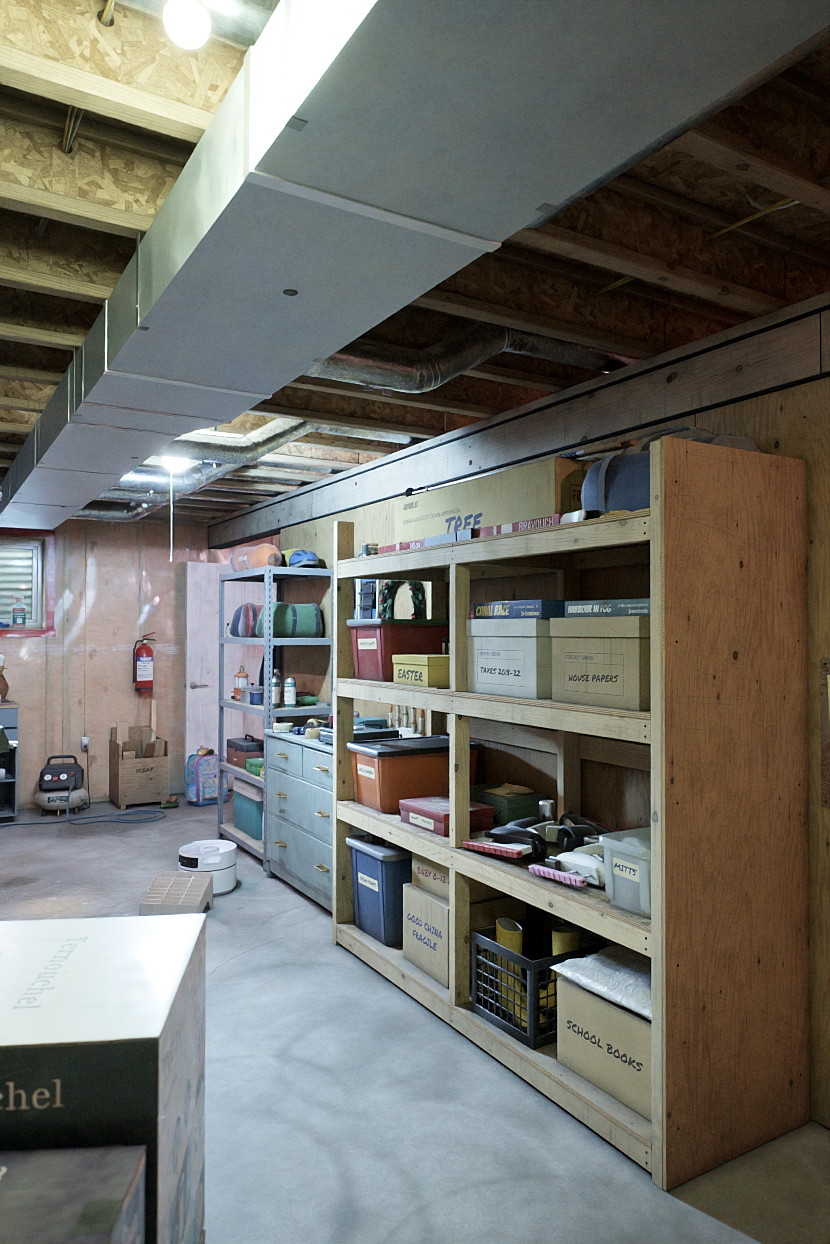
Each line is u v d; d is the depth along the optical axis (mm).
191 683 7277
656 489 2187
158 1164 806
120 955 1005
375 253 1664
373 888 3610
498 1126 2422
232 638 5542
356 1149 2314
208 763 6901
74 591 6945
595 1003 2455
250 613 5363
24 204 1927
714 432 2765
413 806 3325
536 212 1501
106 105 1563
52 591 6855
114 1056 801
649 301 2984
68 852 5411
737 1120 2280
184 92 1640
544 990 2979
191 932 1084
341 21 1077
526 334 2933
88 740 6937
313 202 1468
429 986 3142
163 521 7329
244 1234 1987
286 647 5938
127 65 1584
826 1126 2403
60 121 1953
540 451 3528
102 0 1562
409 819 3357
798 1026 2422
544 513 3011
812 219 2467
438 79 1137
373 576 3898
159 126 1628
